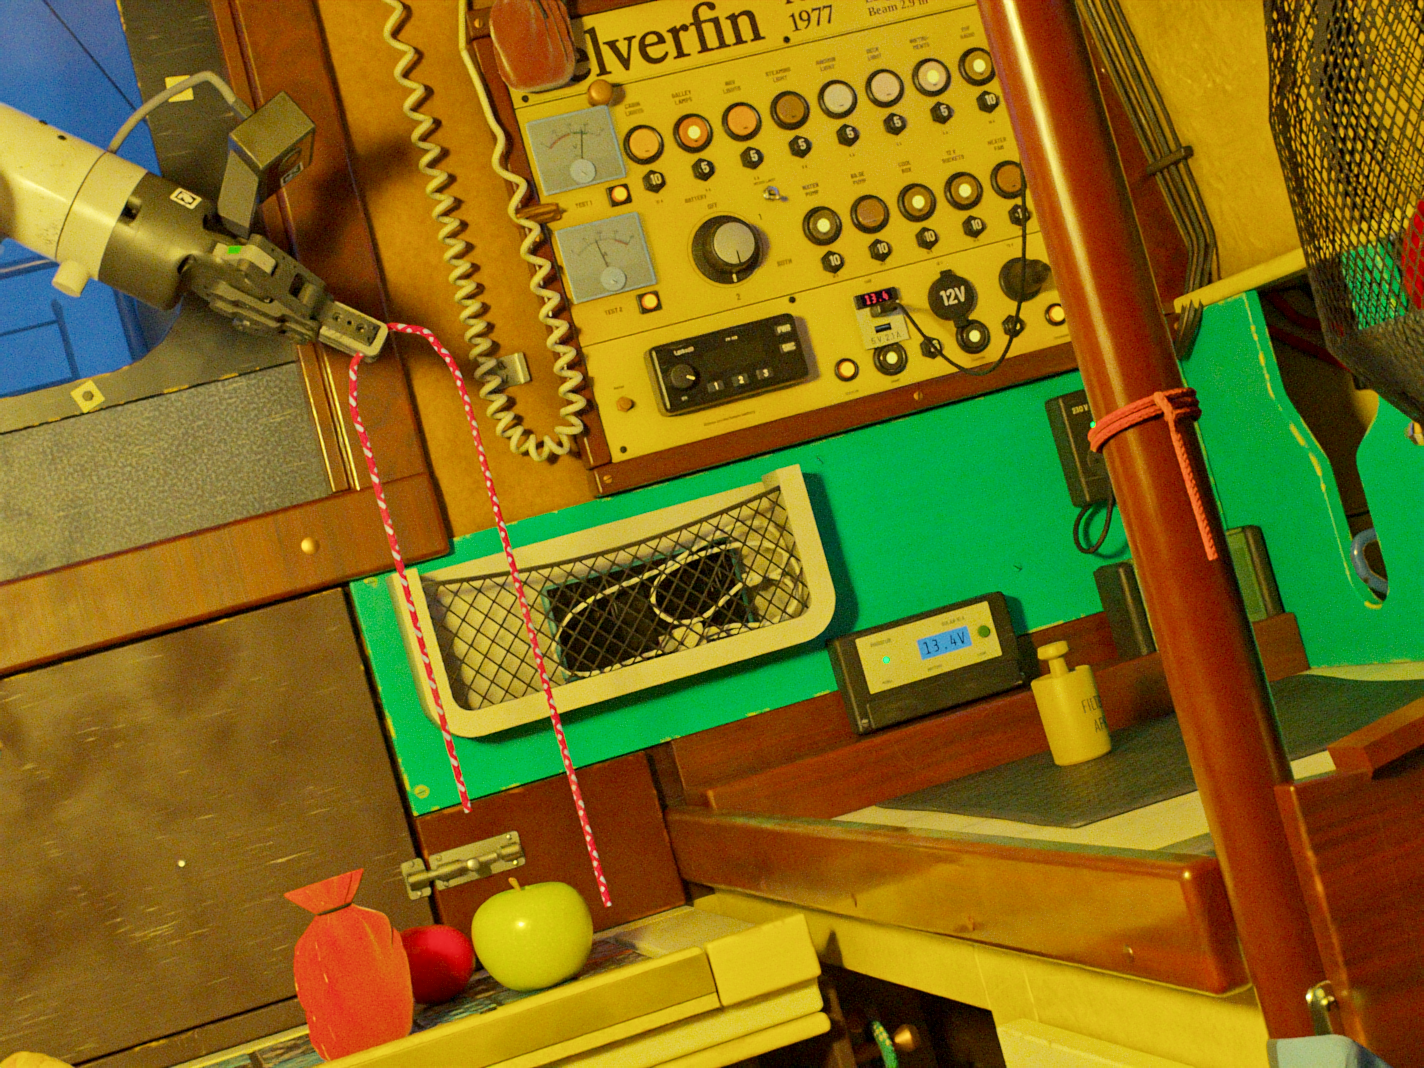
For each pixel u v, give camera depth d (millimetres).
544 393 1841
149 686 1742
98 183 1554
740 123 1869
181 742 1745
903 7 1913
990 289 1913
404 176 1829
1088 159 934
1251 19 1738
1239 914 943
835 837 1415
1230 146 1831
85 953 1719
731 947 1504
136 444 1803
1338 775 924
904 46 1911
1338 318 1041
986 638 1868
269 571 1761
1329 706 1603
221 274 1563
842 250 1887
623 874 1811
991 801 1603
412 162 1832
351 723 1774
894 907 1341
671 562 1807
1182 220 1931
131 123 1638
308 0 1803
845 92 1891
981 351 1904
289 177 1637
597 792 1812
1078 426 1897
